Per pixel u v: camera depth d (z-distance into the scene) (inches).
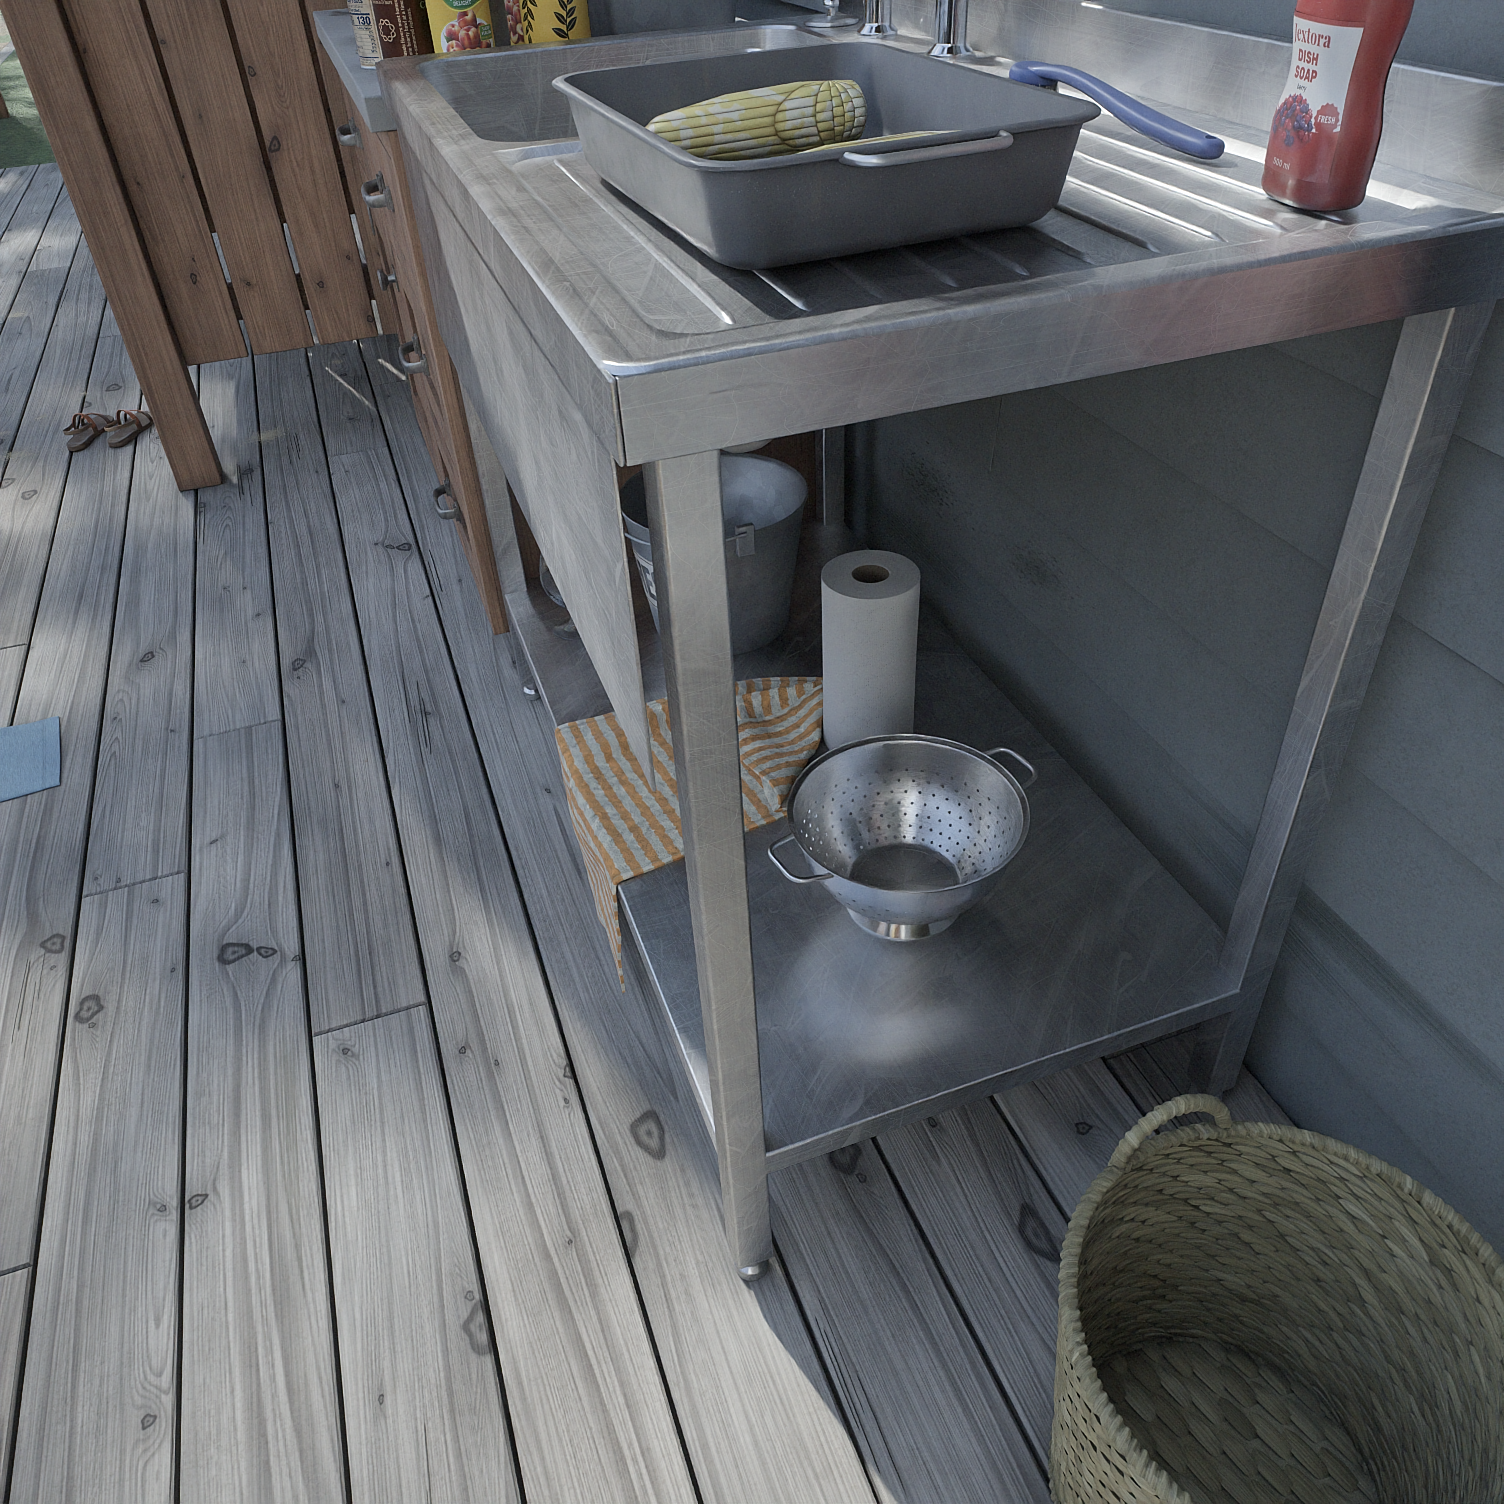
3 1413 42.72
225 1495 40.29
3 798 70.15
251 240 94.59
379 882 63.39
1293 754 39.07
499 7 60.54
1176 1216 38.62
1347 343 37.32
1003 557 62.00
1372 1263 36.75
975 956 47.17
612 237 31.07
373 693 77.42
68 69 83.53
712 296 26.69
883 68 36.86
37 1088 53.84
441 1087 52.98
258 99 89.44
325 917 61.53
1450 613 36.13
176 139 89.13
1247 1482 38.96
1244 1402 40.82
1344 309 27.73
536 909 61.31
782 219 26.92
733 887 32.52
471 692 76.88
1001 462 59.61
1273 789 40.46
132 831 67.55
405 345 74.63
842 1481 39.79
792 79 37.76
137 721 75.98
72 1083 53.98
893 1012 45.17
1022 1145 49.71
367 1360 43.63
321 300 98.81
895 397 25.02
